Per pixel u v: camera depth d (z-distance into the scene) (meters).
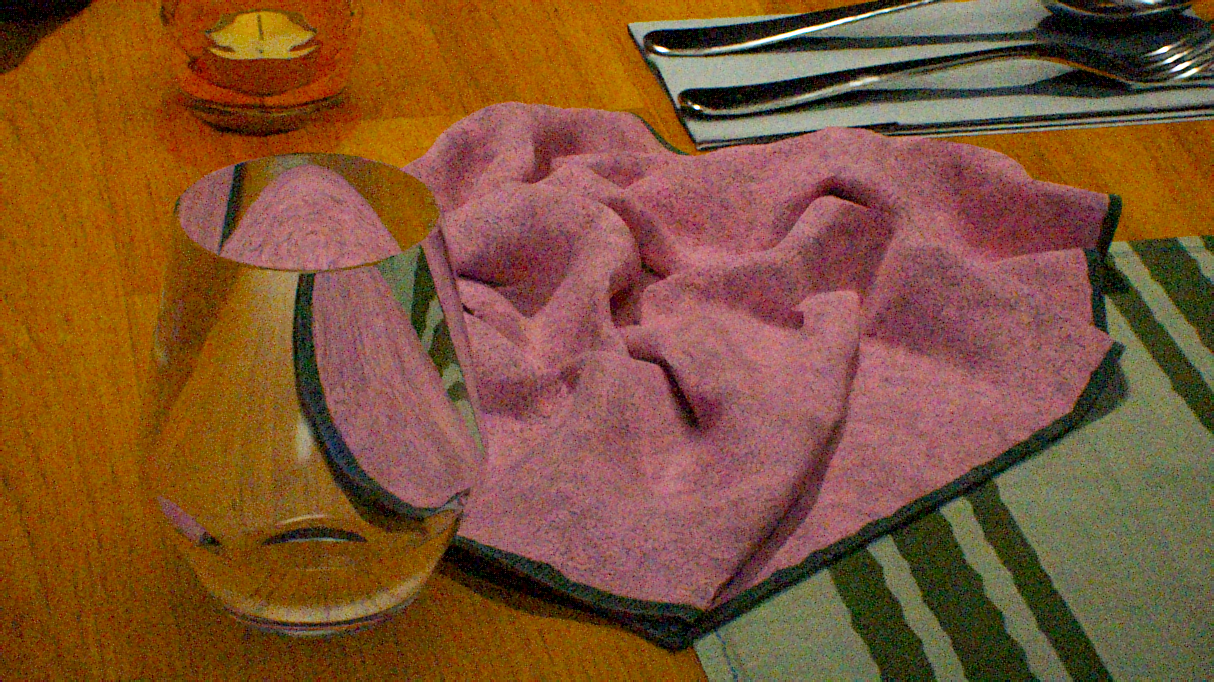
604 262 0.862
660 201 0.927
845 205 0.890
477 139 0.916
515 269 0.875
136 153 0.984
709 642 0.749
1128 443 0.839
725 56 1.057
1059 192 0.913
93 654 0.739
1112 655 0.749
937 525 0.799
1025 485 0.818
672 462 0.808
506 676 0.736
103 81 1.033
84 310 0.891
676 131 1.011
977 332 0.864
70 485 0.806
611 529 0.770
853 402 0.849
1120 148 1.009
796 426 0.803
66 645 0.742
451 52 1.063
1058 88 1.042
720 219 0.923
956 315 0.867
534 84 1.041
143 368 0.862
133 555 0.778
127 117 1.008
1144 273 0.929
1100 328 0.890
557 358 0.858
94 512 0.795
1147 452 0.835
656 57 1.053
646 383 0.820
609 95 1.035
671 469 0.805
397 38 1.072
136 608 0.757
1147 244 0.946
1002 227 0.919
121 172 0.972
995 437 0.834
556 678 0.736
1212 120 1.031
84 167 0.974
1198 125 1.027
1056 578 0.779
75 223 0.940
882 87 1.036
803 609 0.763
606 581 0.760
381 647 0.745
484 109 0.920
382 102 1.024
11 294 0.898
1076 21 1.076
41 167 0.973
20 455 0.819
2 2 1.070
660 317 0.886
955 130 1.015
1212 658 0.749
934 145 0.938
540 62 1.057
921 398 0.850
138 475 0.812
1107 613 0.766
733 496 0.779
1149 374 0.874
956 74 1.049
